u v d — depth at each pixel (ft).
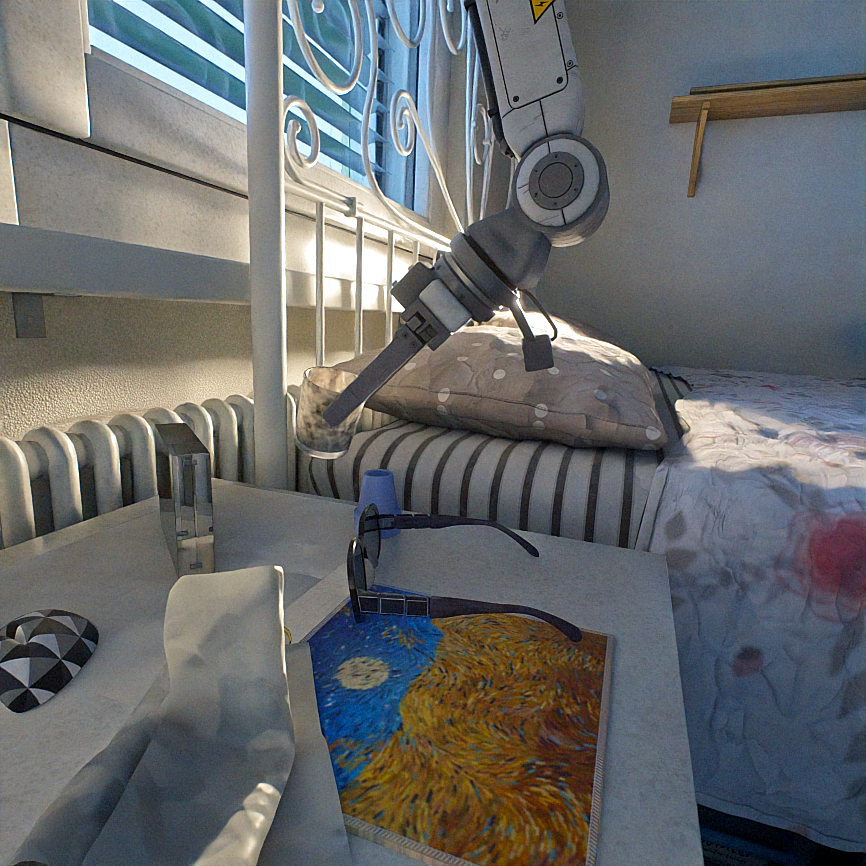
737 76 5.892
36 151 1.558
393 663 0.971
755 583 1.617
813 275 5.978
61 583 1.216
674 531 1.712
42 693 0.851
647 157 6.322
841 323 5.969
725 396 3.642
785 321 6.145
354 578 1.006
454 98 4.509
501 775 0.742
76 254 1.416
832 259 5.894
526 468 1.992
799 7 5.610
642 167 6.358
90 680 0.908
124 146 1.735
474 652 1.013
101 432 1.832
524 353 1.464
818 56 5.628
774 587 1.592
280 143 1.908
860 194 5.712
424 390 2.287
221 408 2.377
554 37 1.228
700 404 3.196
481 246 1.330
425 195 4.174
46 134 1.579
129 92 1.729
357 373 2.405
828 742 1.524
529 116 1.270
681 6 5.952
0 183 1.482
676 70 6.073
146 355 2.262
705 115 5.624
